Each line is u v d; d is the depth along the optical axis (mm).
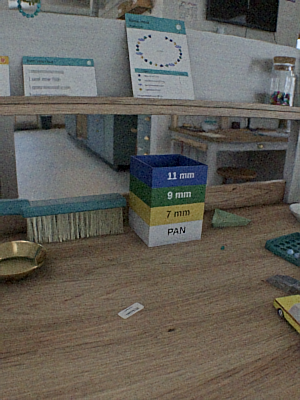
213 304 362
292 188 706
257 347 297
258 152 2874
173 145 2647
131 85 518
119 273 419
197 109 495
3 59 432
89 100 430
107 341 301
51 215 501
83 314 337
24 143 6231
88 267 429
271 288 394
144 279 408
